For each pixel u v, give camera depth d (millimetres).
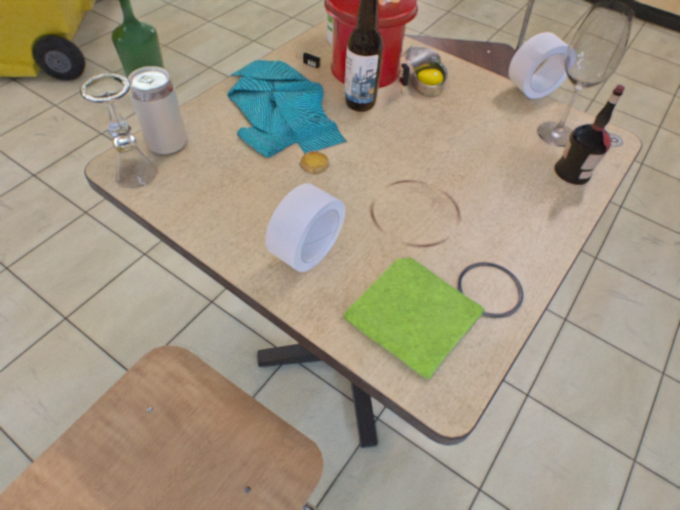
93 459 795
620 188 1890
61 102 2069
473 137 873
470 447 1274
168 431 828
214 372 913
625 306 1559
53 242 1620
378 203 765
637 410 1351
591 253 1686
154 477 783
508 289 677
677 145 2066
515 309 654
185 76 2216
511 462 1255
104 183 768
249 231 721
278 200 761
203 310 1488
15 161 1843
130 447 809
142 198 752
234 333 1446
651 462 1267
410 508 1180
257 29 2488
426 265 696
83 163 1851
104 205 1727
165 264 1585
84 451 801
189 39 2406
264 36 2449
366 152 836
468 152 848
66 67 2099
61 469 783
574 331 1496
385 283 664
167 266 1580
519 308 659
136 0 2625
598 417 1335
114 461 795
